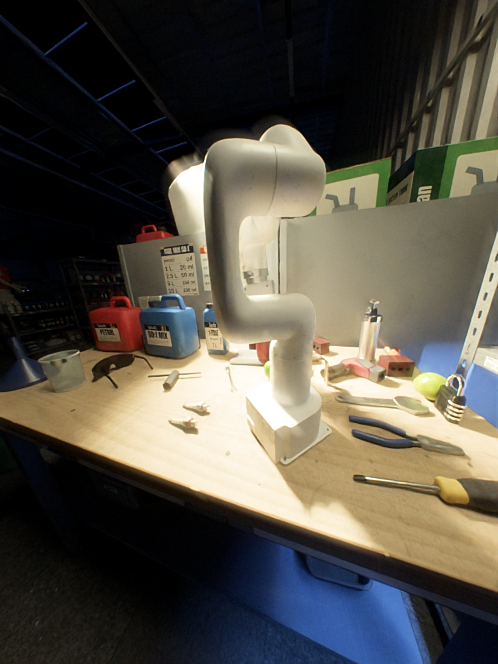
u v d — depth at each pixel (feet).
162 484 0.898
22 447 1.991
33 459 2.079
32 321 11.317
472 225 1.861
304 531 0.682
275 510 0.733
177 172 24.642
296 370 0.928
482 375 2.200
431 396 1.278
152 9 9.707
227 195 0.627
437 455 0.920
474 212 1.830
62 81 13.241
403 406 1.240
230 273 0.704
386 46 6.700
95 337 2.667
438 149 1.974
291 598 1.710
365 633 1.513
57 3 9.420
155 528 2.270
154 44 11.347
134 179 25.950
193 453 1.006
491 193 1.756
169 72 12.964
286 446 0.922
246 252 1.431
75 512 2.461
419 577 0.580
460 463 0.873
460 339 2.167
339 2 9.199
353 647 1.455
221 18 10.070
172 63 12.286
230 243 0.677
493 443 0.965
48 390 1.711
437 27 3.996
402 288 2.203
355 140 10.549
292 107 9.753
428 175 2.055
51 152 19.648
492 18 2.897
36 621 1.952
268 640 1.804
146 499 2.340
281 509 0.736
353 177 2.324
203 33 10.660
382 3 6.883
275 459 0.914
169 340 2.232
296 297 0.890
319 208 2.564
